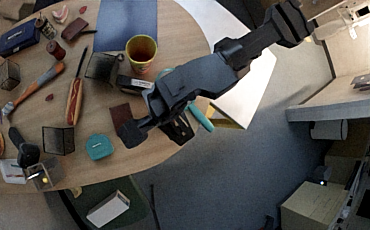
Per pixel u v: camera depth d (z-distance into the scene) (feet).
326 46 7.860
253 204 4.514
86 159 1.248
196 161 4.103
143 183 3.556
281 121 5.374
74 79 1.241
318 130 5.557
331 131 4.839
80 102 1.259
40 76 1.122
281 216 4.492
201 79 0.724
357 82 3.258
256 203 4.560
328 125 5.080
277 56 5.810
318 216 2.860
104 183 1.932
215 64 0.742
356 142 4.943
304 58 6.678
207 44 1.865
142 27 1.619
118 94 1.459
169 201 3.678
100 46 1.440
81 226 2.484
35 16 1.145
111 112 1.385
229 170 4.384
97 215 1.577
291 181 5.294
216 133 4.410
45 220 1.390
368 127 5.064
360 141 4.728
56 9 1.273
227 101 2.138
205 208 3.959
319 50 7.718
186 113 1.659
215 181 4.191
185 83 0.719
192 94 0.716
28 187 0.871
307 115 4.545
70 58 1.318
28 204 1.194
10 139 0.832
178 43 1.743
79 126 1.277
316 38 7.797
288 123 5.513
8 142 0.859
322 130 5.333
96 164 1.277
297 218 3.619
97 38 1.436
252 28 5.552
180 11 1.816
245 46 0.801
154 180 3.662
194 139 4.177
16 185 0.780
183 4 2.147
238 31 2.409
